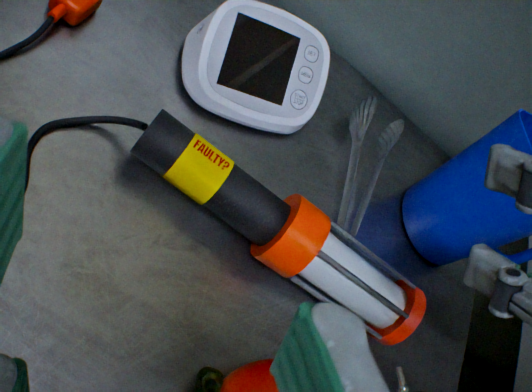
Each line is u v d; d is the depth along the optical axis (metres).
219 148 0.415
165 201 0.367
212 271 0.366
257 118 0.427
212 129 0.418
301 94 0.444
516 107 0.526
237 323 0.361
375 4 0.501
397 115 0.585
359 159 0.511
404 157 0.559
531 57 0.470
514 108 0.528
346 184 0.471
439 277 0.514
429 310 0.485
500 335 0.909
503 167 0.206
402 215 0.516
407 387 0.319
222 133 0.423
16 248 0.290
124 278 0.326
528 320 0.191
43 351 0.275
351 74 0.564
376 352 0.424
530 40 0.455
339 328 0.087
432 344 0.469
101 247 0.325
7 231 0.061
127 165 0.360
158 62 0.413
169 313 0.334
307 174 0.460
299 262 0.355
